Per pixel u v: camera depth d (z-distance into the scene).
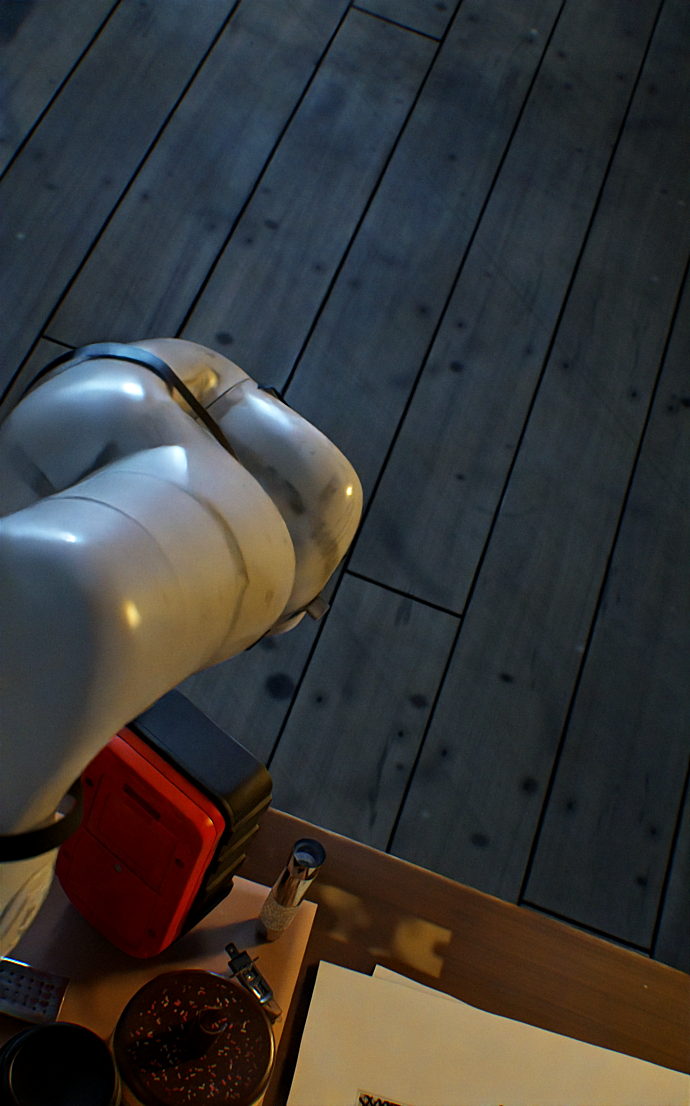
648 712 2.129
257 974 1.124
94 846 1.070
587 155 2.704
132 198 2.424
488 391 2.371
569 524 2.271
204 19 2.677
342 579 2.138
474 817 1.990
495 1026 1.149
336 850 1.199
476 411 2.345
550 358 2.435
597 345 2.471
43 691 0.588
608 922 1.952
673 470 2.368
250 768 1.027
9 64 2.520
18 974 1.084
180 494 0.683
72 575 0.593
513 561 2.214
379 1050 1.121
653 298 2.554
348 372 2.333
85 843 1.074
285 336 2.343
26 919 0.638
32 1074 0.954
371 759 2.002
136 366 0.748
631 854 2.009
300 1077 1.099
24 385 2.193
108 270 2.337
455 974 1.167
